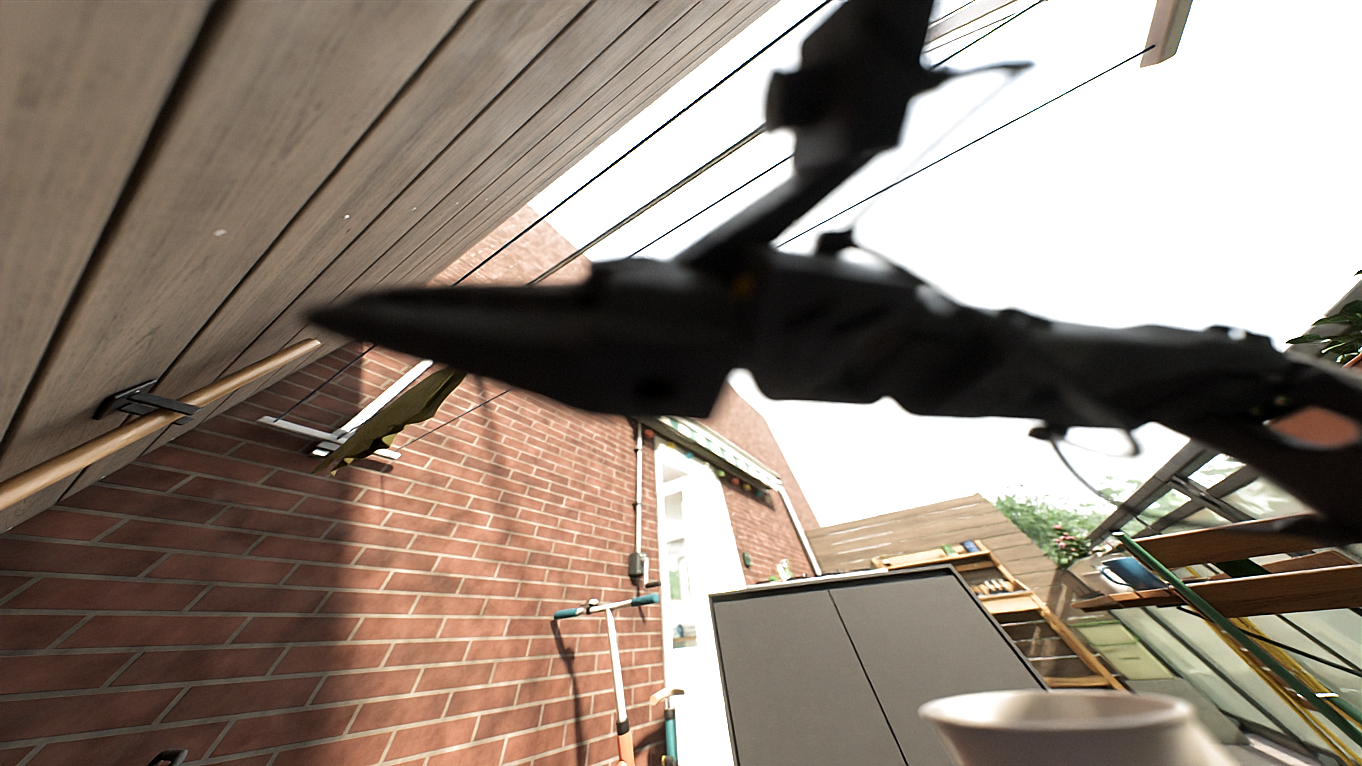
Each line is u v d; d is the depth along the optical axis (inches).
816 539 153.45
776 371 3.62
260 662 26.36
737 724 36.59
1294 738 57.38
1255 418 5.11
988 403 4.19
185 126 5.87
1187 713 4.07
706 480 122.94
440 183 15.82
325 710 27.31
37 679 20.14
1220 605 22.37
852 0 2.29
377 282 25.74
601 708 43.74
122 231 6.99
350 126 8.51
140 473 27.44
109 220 6.75
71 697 20.54
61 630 21.49
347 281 20.45
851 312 3.07
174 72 5.06
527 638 42.07
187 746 22.29
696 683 77.24
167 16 4.44
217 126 6.25
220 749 23.07
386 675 31.05
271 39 5.50
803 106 2.84
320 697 27.51
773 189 3.67
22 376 9.09
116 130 5.25
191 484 29.12
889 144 2.78
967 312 2.76
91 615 22.49
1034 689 33.69
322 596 30.99
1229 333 4.41
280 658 27.18
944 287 2.84
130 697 21.85
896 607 41.87
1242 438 4.81
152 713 22.07
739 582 90.18
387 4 6.23
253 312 15.39
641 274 2.94
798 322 3.23
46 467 12.11
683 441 118.84
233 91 5.86
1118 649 85.44
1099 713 5.37
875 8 2.19
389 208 14.67
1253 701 61.35
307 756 25.43
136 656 22.81
